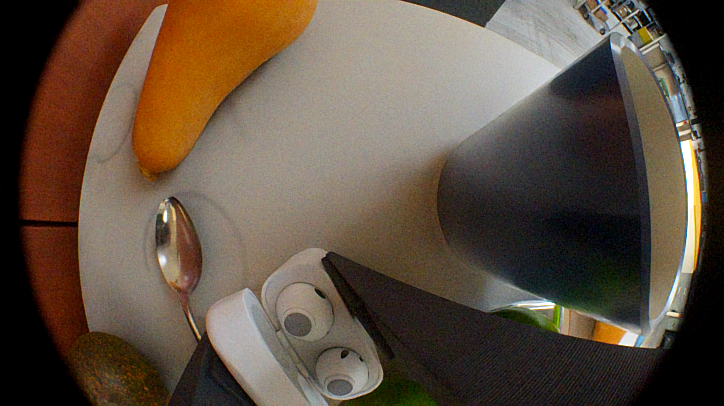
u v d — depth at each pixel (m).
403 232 0.108
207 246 0.098
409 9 0.120
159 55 0.059
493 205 0.061
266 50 0.083
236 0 0.056
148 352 0.085
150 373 0.064
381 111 0.112
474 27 0.124
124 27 0.096
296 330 0.054
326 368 0.056
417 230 0.108
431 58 0.118
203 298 0.095
